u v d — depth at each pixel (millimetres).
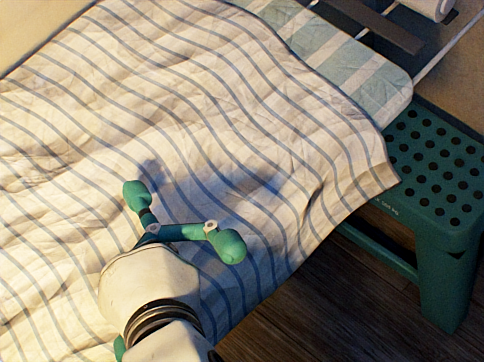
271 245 1120
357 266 2088
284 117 1197
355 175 1182
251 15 1278
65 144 1193
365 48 1245
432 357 1979
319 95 1210
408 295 2049
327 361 1986
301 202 1137
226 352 2007
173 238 982
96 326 1070
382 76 1222
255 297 1137
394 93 1208
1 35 1302
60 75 1245
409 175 1908
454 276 1896
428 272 1938
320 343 2007
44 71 1248
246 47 1253
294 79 1224
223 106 1210
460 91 1988
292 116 1197
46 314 1083
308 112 1199
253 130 1190
